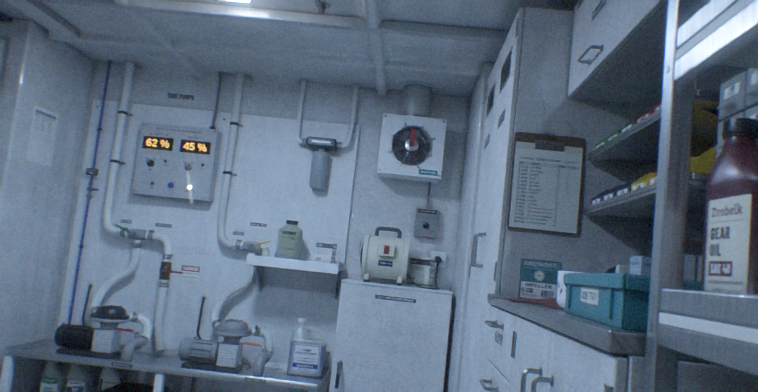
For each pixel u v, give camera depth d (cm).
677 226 77.4
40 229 327.2
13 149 298.6
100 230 351.6
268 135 354.2
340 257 346.0
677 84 79.2
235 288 337.2
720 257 69.9
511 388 149.2
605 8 171.3
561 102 206.1
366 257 316.3
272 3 252.5
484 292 223.8
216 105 354.6
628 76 178.8
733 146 72.5
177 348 343.6
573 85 198.7
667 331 73.4
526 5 229.3
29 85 305.7
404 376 306.4
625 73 176.6
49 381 321.8
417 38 273.7
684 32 77.4
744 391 79.9
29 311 325.0
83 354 313.4
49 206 333.2
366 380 306.7
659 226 78.4
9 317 308.8
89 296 348.0
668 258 77.0
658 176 80.4
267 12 257.9
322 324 342.6
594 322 93.7
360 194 351.2
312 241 347.4
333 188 350.0
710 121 142.6
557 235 201.7
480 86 299.9
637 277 84.1
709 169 129.6
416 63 304.6
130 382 332.7
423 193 350.2
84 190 354.2
